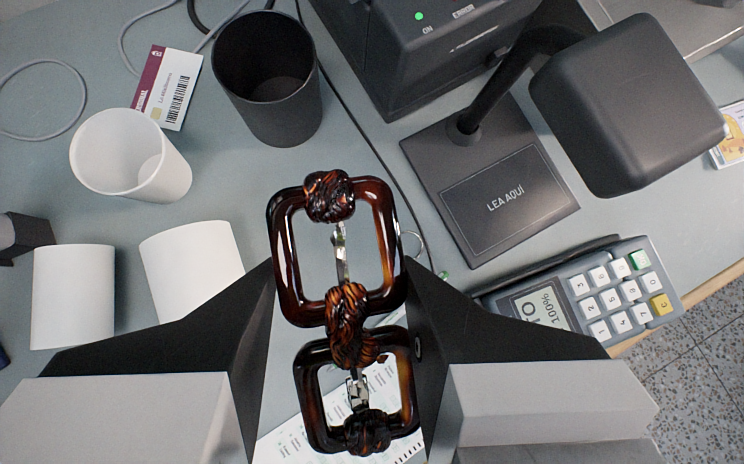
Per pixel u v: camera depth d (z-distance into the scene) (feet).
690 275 1.286
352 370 0.449
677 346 4.201
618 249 1.139
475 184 1.272
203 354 0.265
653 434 4.023
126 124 1.068
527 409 0.230
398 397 1.155
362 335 0.398
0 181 1.215
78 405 0.222
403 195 1.269
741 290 4.354
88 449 0.202
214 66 0.975
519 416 0.228
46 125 1.255
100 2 1.343
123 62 1.308
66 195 1.219
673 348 4.194
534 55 0.821
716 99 1.411
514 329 0.300
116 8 1.342
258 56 1.180
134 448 0.203
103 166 1.082
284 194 0.400
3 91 1.267
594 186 0.700
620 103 0.638
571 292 1.108
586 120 0.649
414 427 0.449
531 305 1.092
